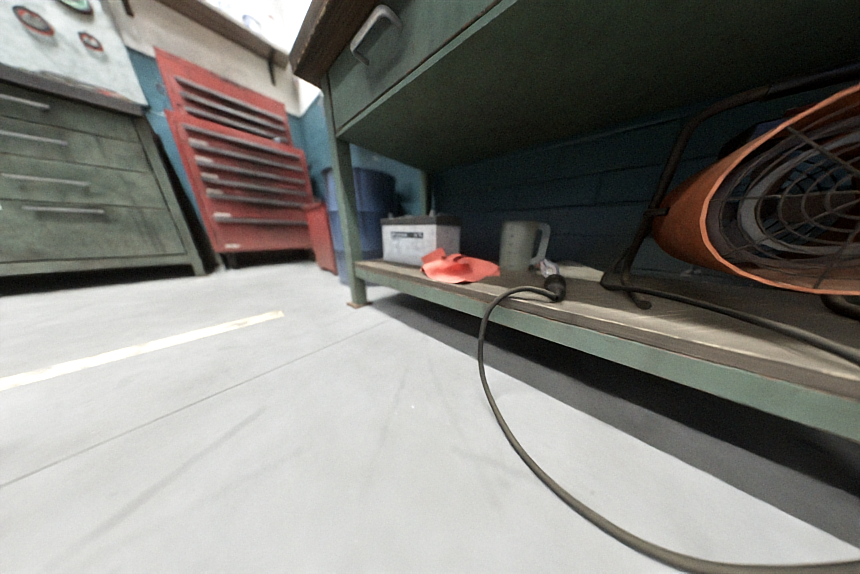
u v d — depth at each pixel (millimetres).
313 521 193
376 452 255
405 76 358
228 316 650
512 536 186
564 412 316
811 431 291
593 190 589
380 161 1219
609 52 291
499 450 259
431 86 364
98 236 900
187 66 1133
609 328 247
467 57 303
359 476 230
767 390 179
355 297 735
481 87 365
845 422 158
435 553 175
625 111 429
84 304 734
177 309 701
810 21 246
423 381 378
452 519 196
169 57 1081
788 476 236
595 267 628
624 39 272
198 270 1159
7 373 383
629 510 204
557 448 263
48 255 824
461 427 289
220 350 466
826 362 169
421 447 262
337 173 604
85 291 885
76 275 1177
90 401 324
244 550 175
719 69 318
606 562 172
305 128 1828
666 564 168
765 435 284
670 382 384
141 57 1194
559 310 281
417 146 618
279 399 333
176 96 1123
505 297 328
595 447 265
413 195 1097
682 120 458
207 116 1204
